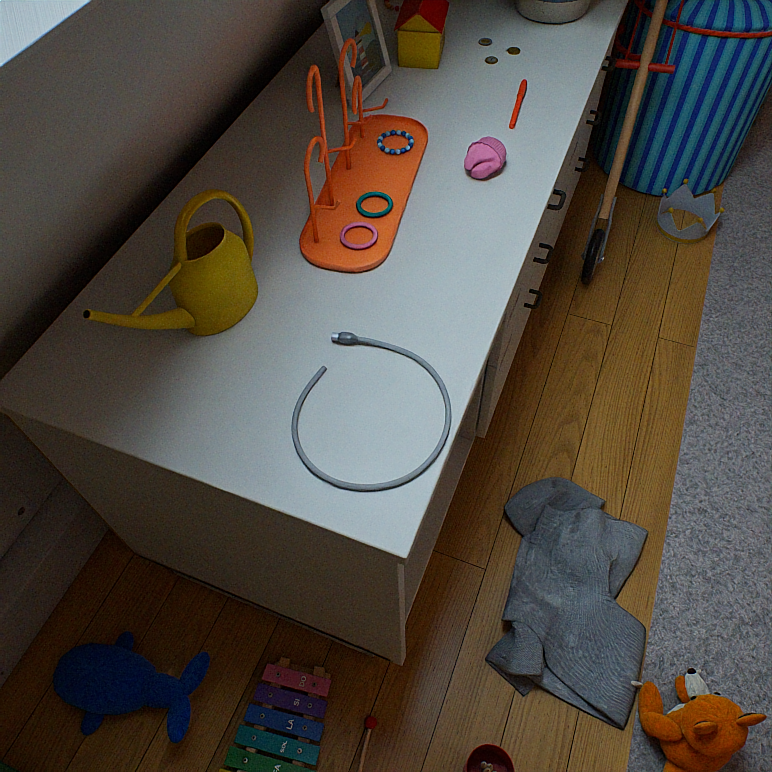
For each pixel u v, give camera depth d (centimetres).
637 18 150.7
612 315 162.7
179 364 81.6
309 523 69.1
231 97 116.4
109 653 112.5
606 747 108.4
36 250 68.4
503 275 88.8
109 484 90.1
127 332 85.0
